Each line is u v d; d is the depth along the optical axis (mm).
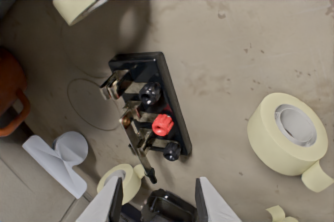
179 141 253
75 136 335
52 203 445
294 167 158
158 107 231
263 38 165
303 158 152
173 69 213
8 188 378
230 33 172
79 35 223
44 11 217
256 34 165
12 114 399
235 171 271
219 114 227
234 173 274
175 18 180
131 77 217
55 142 336
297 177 242
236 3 156
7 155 385
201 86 214
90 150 363
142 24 193
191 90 221
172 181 332
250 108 210
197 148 269
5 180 376
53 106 324
